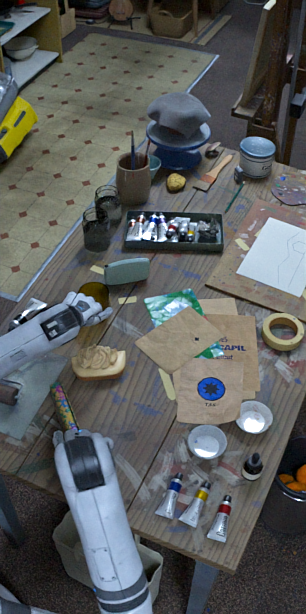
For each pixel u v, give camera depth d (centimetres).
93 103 352.4
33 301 161.9
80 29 415.9
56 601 193.9
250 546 202.0
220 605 191.4
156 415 142.8
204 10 433.3
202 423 141.0
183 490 132.3
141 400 145.2
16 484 217.4
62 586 196.7
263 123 199.7
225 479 133.4
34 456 137.9
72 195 302.9
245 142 186.4
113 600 86.8
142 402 144.9
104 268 160.4
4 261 278.4
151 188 187.9
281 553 200.1
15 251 281.8
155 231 172.9
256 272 165.4
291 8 184.6
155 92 358.0
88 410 144.1
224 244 173.2
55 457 84.1
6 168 318.2
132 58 385.2
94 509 84.3
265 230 174.7
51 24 362.7
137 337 155.4
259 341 153.7
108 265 159.3
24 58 372.6
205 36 403.6
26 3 343.2
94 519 84.2
